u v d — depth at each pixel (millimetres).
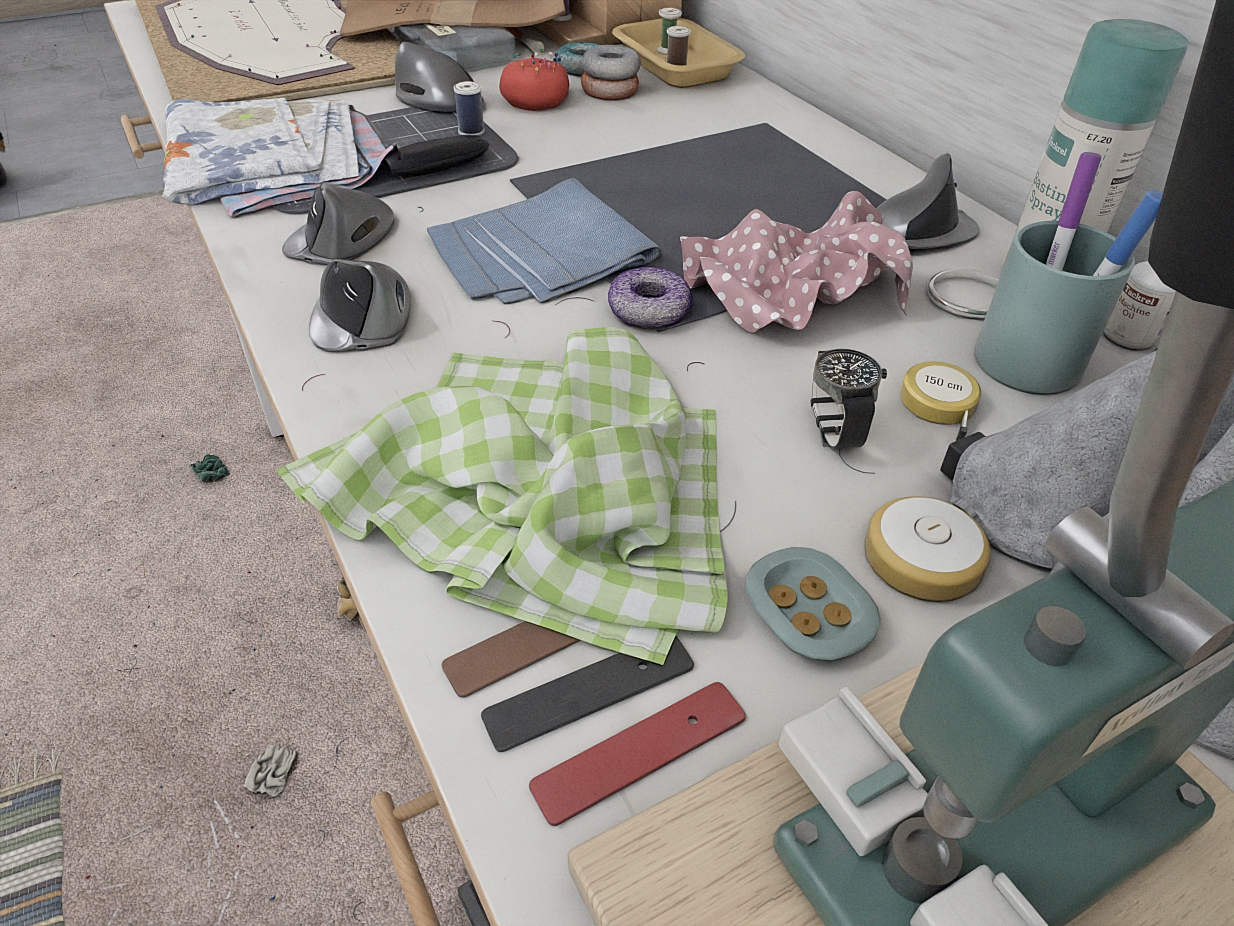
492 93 1011
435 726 441
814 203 834
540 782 418
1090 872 357
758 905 362
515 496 529
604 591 475
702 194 842
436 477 537
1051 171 676
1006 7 779
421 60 960
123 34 1121
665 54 1098
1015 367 632
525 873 391
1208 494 300
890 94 926
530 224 776
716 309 704
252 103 931
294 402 616
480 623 486
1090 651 252
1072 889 352
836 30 964
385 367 646
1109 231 761
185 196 807
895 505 527
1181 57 607
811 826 365
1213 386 175
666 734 437
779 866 374
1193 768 410
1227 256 145
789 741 380
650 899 363
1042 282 588
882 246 709
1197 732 360
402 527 518
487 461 526
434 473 537
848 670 470
